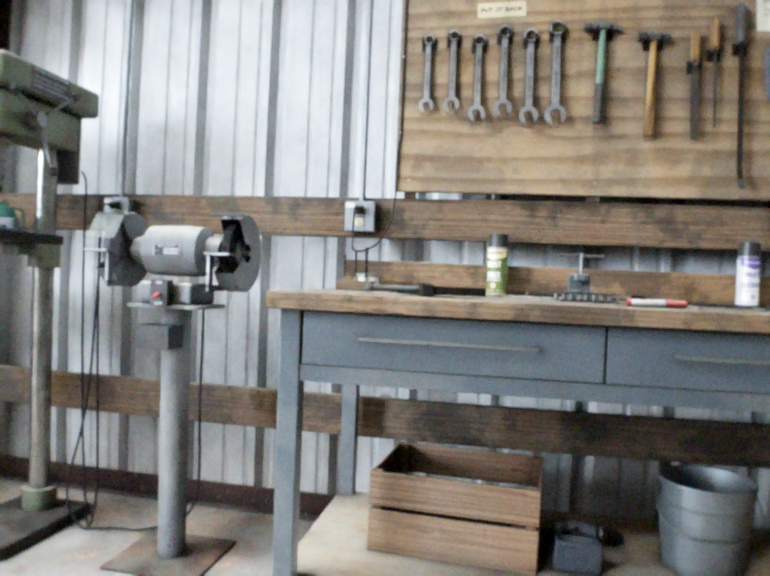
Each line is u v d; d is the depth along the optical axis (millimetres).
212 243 1960
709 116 1984
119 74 2598
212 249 1953
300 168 2461
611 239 2064
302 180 2460
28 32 2678
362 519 1929
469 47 2120
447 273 2123
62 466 2673
